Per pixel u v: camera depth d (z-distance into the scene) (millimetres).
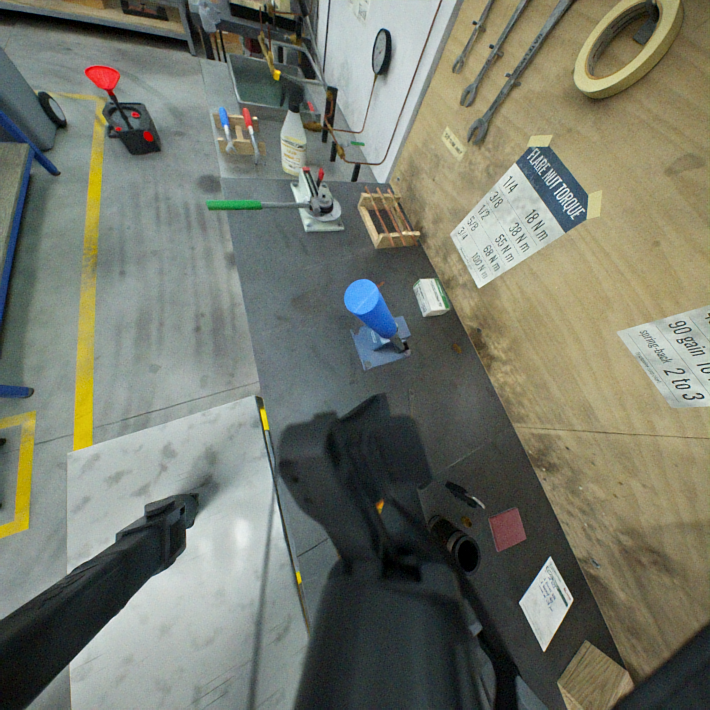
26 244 1217
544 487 558
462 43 497
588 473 459
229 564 368
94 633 169
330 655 56
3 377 986
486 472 539
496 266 553
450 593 60
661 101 278
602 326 391
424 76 607
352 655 54
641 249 328
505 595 447
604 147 338
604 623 478
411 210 800
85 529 336
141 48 2157
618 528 426
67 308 1160
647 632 406
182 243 1483
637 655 427
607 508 437
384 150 852
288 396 481
